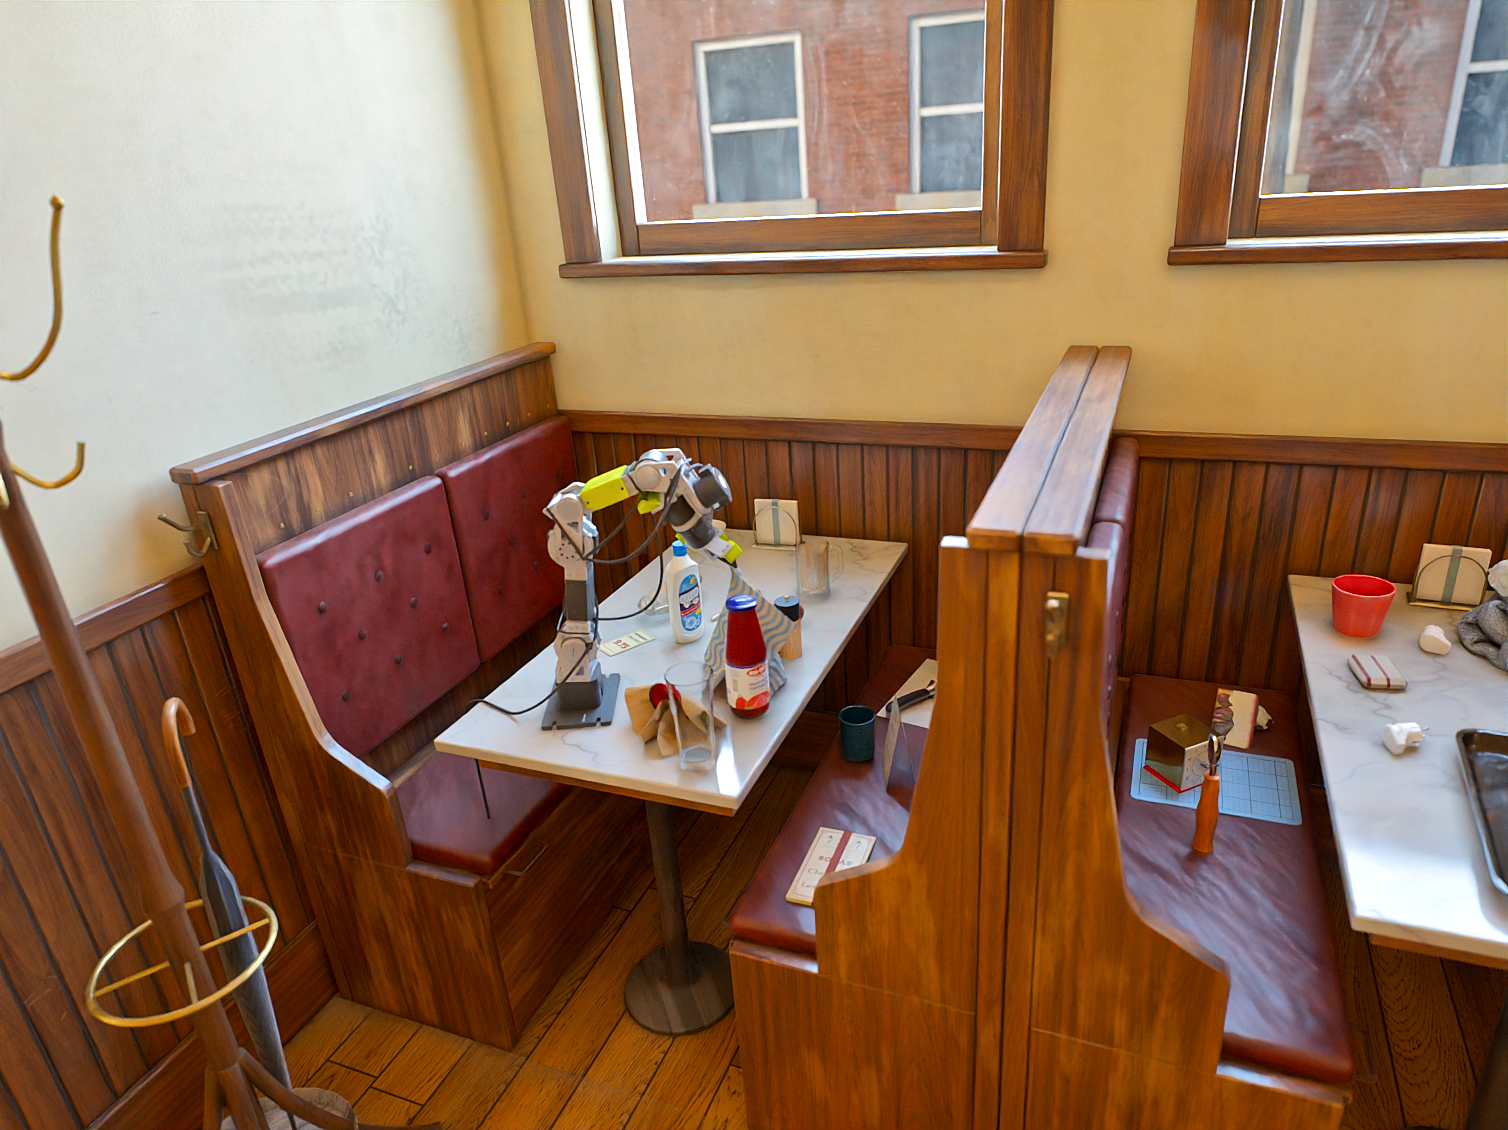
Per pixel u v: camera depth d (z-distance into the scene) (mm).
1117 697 2342
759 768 1649
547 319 2659
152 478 1730
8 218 1481
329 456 1998
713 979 2164
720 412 2576
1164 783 1967
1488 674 1752
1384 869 1324
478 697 2520
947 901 1463
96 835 1692
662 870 2022
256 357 1904
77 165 1566
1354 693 1724
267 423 1941
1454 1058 1897
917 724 2227
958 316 2253
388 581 2101
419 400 2188
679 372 2574
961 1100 1616
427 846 1951
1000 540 1197
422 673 2227
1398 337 1952
